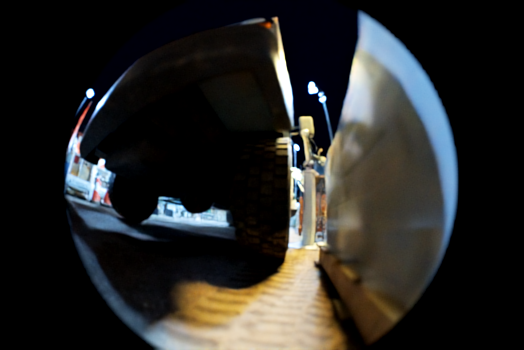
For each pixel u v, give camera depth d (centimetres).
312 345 11.9
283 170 61.8
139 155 47.9
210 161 92.8
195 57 18.0
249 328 18.5
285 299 32.4
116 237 48.9
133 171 63.8
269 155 66.9
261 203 59.9
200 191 99.7
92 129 28.5
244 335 16.0
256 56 19.0
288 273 56.4
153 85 21.8
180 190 103.5
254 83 92.4
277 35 28.9
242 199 62.0
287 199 58.2
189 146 70.2
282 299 32.5
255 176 64.0
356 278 19.8
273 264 71.2
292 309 26.5
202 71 21.4
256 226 62.3
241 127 159.0
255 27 21.3
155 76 19.5
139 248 50.5
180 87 24.7
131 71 20.3
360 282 19.2
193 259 61.9
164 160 62.2
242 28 20.7
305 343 12.8
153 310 15.3
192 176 86.9
